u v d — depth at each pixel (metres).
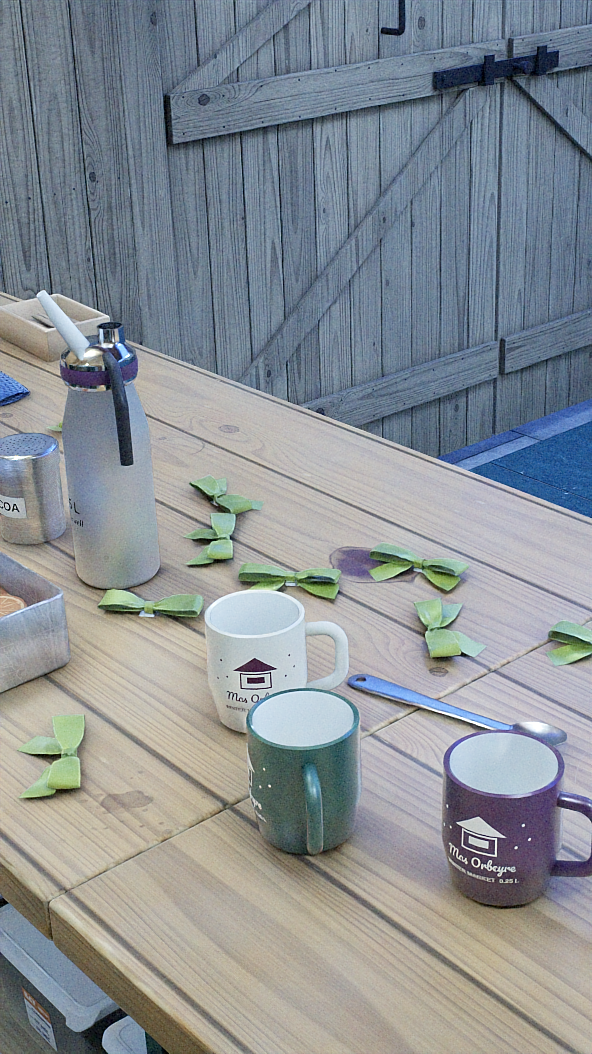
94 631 1.333
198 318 3.320
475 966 0.929
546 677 1.236
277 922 0.972
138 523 1.382
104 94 2.964
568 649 1.268
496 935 0.954
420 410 3.891
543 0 3.719
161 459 1.691
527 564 1.423
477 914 0.972
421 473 1.630
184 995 0.914
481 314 3.928
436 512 1.537
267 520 1.533
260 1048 0.873
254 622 1.205
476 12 3.582
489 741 1.001
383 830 1.057
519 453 4.125
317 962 0.937
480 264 3.866
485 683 1.231
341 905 0.985
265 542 1.487
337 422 1.777
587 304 4.206
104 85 2.958
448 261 3.787
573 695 1.209
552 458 4.085
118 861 1.037
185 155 3.163
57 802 1.101
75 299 3.067
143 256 3.144
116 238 3.087
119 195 3.059
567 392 4.272
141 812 1.086
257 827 1.065
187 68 3.100
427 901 0.986
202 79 3.108
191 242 3.243
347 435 1.738
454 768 0.991
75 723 1.171
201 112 3.130
